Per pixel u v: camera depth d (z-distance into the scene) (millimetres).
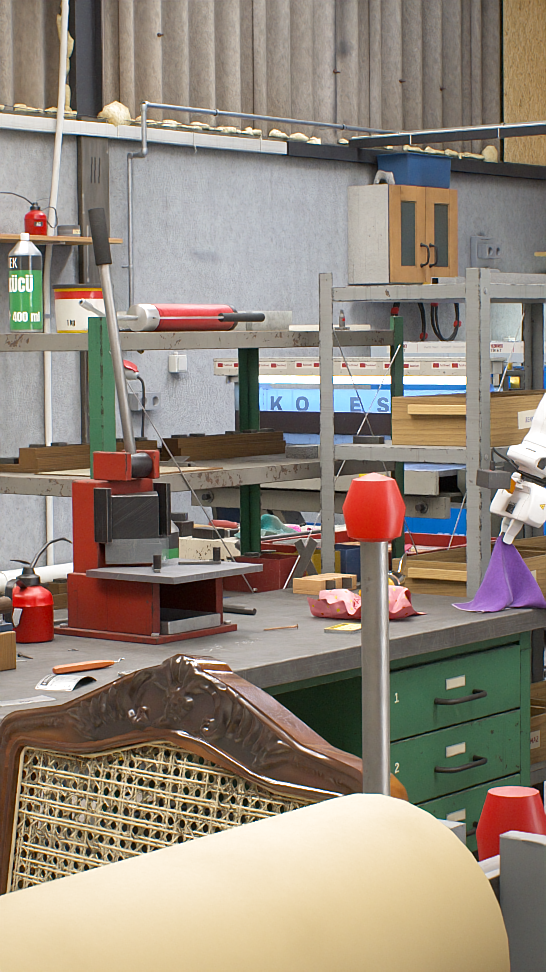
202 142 9201
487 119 11134
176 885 754
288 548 5195
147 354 9033
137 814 3979
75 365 8694
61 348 4170
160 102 9091
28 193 8450
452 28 10834
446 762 3963
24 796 2363
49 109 8597
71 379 8679
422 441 4506
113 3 8899
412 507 7566
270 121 9414
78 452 4463
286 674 3517
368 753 1232
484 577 4146
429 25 10691
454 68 10851
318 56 10010
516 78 11258
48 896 728
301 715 3909
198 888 756
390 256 9969
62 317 4491
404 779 3859
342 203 10066
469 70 10985
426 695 3904
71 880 751
